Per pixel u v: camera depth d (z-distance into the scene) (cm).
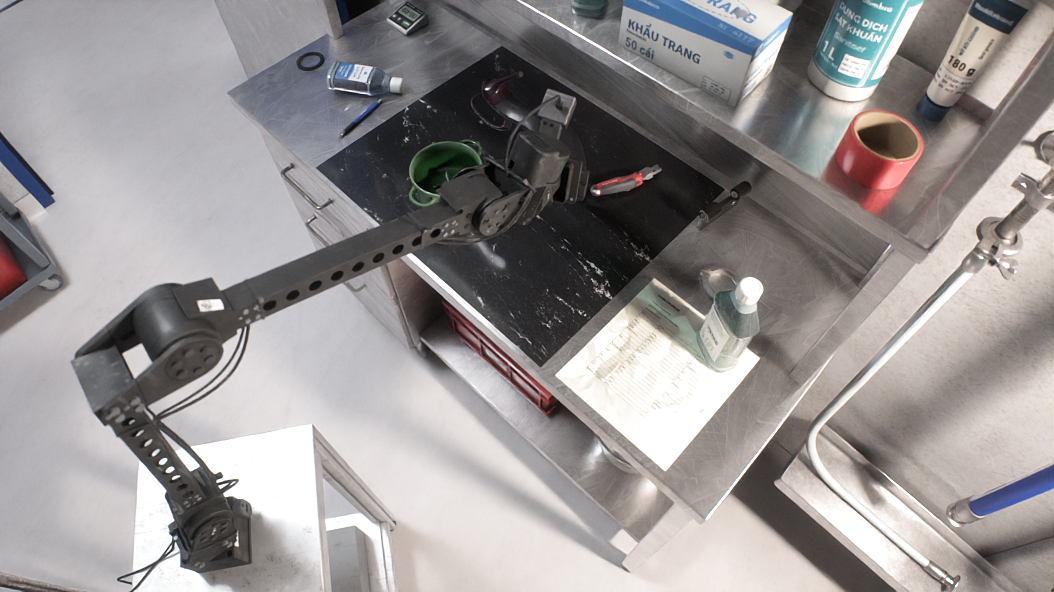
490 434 190.9
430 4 157.0
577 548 173.7
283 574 96.4
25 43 294.3
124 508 177.1
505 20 143.8
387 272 154.1
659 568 170.8
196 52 286.1
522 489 182.3
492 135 132.4
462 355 182.7
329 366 202.3
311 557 97.9
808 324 109.2
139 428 63.9
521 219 88.7
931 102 81.6
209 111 264.6
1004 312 98.7
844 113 80.4
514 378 172.8
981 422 116.9
